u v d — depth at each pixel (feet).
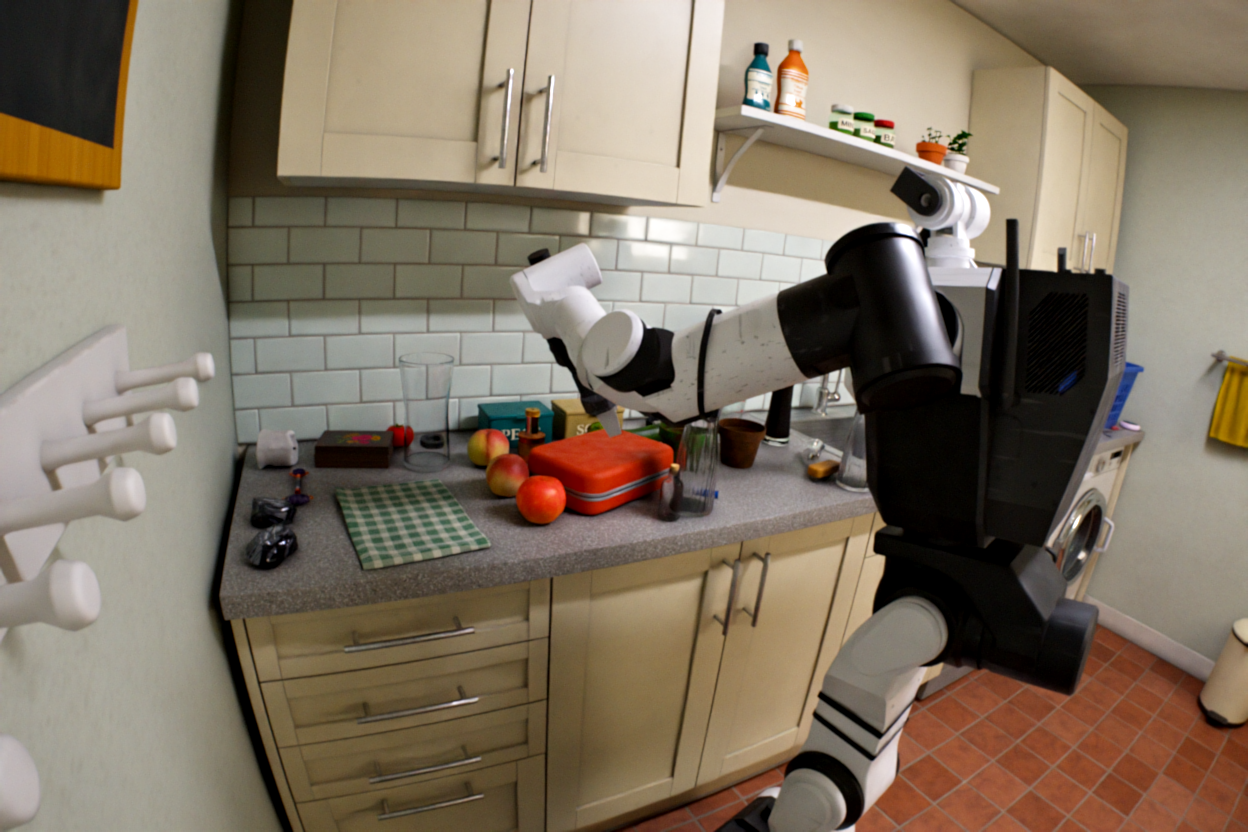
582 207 4.783
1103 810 4.517
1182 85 5.961
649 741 4.167
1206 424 6.434
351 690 2.975
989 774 5.206
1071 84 5.804
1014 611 2.046
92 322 1.247
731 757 4.667
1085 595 8.059
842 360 1.829
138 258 1.644
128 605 1.367
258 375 3.969
